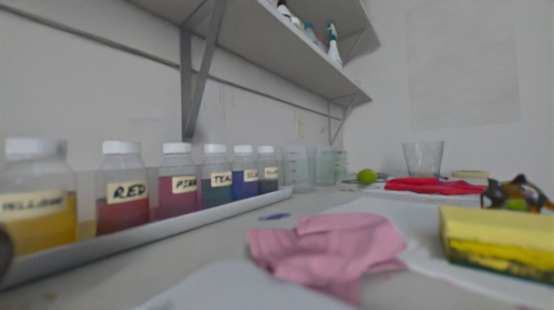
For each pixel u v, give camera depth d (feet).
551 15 2.424
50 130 0.960
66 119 1.004
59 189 0.691
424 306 0.460
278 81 2.325
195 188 1.091
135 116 1.239
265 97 2.228
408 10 3.381
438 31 3.122
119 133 1.172
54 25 0.971
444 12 3.075
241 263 0.567
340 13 2.680
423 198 1.518
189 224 0.981
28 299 0.529
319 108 3.156
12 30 0.884
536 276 0.516
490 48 2.757
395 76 3.508
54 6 0.943
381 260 0.621
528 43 2.540
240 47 1.707
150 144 1.298
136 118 1.242
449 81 3.038
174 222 0.922
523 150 2.567
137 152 0.908
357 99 3.469
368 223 0.743
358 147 3.926
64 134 0.996
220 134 1.732
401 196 1.612
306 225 0.833
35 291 0.561
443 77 3.084
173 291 0.456
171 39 1.370
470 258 0.591
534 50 2.508
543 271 0.509
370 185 2.189
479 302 0.467
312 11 2.625
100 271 0.653
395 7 3.506
